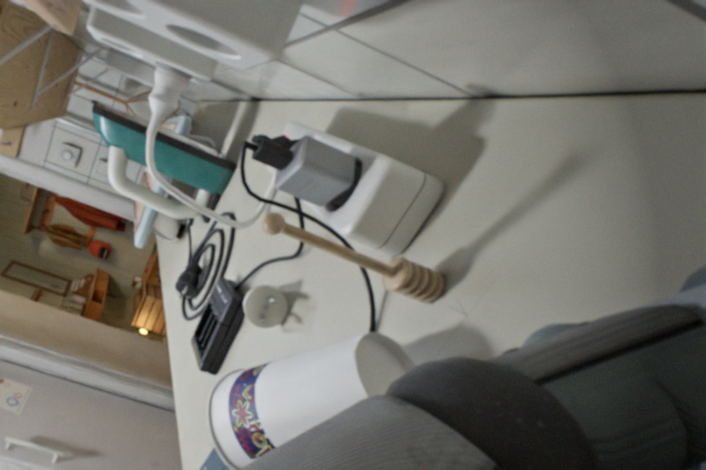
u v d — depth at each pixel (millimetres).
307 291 383
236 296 498
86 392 2233
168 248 1138
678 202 157
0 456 1691
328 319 338
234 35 182
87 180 1897
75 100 1772
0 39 683
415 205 265
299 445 53
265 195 538
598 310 168
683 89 173
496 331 203
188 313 739
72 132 1819
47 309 2828
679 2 127
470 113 265
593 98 198
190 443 531
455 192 255
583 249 180
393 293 278
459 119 272
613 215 174
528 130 223
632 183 172
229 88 788
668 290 151
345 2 215
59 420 1981
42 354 2241
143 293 4320
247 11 178
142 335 4233
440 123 288
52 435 1884
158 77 394
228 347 511
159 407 2373
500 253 215
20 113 954
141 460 1948
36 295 4207
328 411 225
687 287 64
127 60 841
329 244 234
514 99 239
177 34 228
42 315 2738
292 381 247
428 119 301
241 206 651
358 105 404
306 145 278
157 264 4370
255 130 713
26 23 781
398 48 247
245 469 54
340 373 221
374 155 274
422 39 221
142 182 1366
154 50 361
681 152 161
